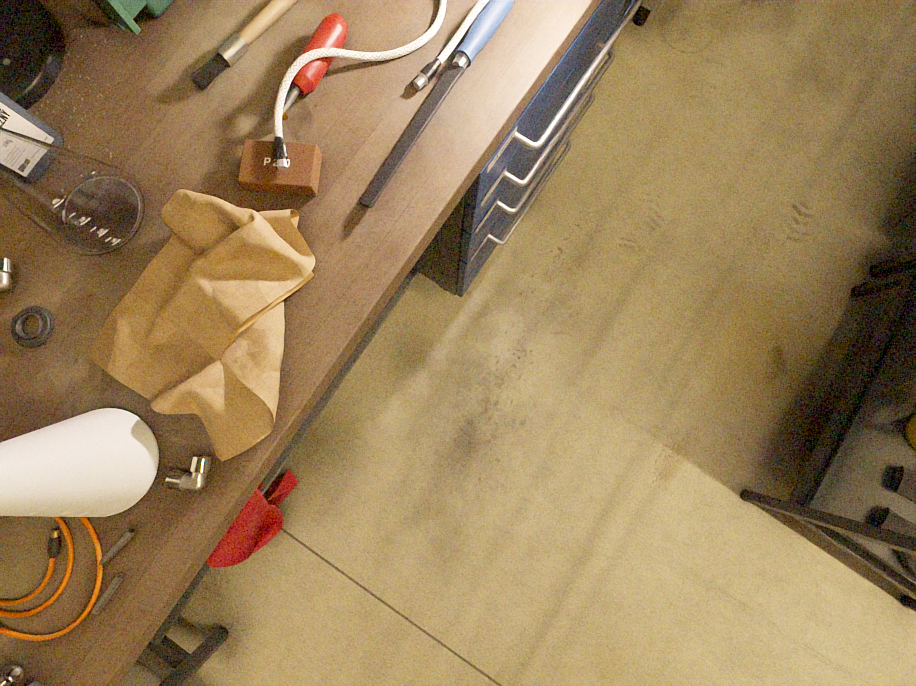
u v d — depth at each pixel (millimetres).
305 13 465
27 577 387
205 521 395
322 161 442
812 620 1227
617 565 1245
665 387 1313
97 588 382
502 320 1338
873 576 1243
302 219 433
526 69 457
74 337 417
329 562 1242
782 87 1450
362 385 1309
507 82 455
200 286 382
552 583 1237
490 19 437
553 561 1245
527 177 611
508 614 1226
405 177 440
